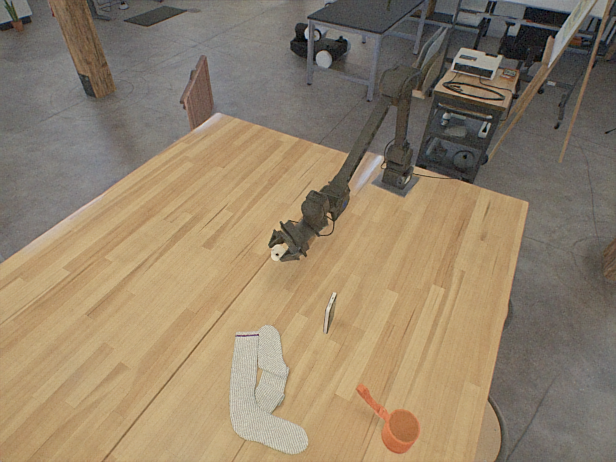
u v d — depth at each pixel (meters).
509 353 2.163
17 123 3.703
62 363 1.053
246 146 1.804
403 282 1.275
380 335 1.137
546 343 2.211
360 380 1.042
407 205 1.543
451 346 1.118
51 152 3.386
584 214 2.994
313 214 1.006
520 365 2.114
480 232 1.447
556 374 2.083
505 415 1.927
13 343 1.089
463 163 3.081
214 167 1.686
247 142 1.828
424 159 3.106
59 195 2.993
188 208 1.499
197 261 1.315
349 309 1.197
